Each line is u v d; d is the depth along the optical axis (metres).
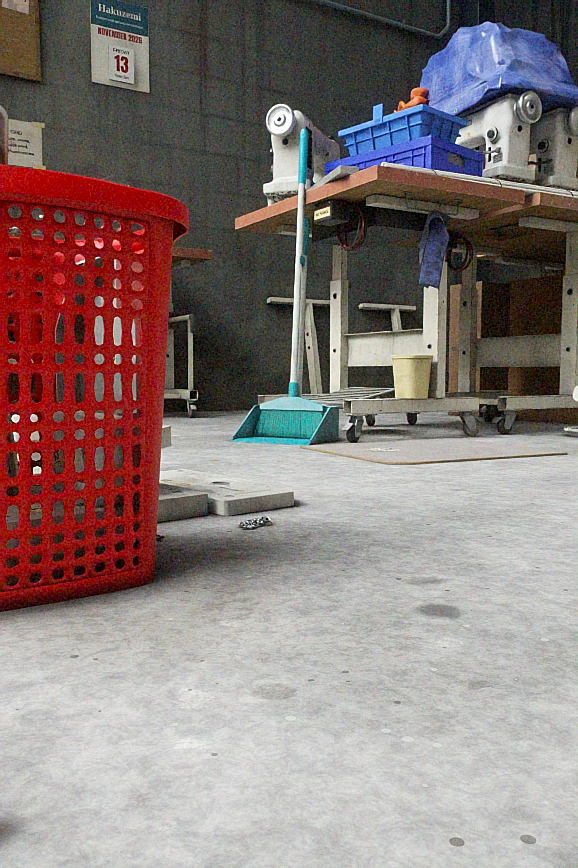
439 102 2.905
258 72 4.237
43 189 0.615
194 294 4.136
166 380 3.821
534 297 3.287
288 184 2.599
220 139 4.149
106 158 3.838
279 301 4.351
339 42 4.493
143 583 0.754
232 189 4.207
